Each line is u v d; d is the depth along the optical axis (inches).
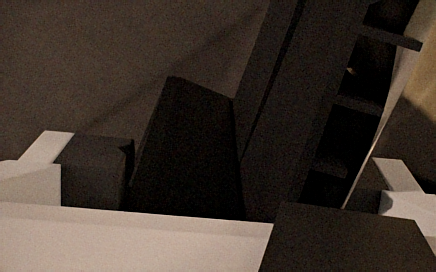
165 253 2.07
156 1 7.62
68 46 7.77
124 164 3.93
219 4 7.63
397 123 8.07
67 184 3.74
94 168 3.70
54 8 7.63
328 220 2.30
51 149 3.89
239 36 7.74
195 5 7.63
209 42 7.76
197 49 7.79
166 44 7.77
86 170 3.71
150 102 7.97
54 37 7.73
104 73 7.86
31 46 7.76
